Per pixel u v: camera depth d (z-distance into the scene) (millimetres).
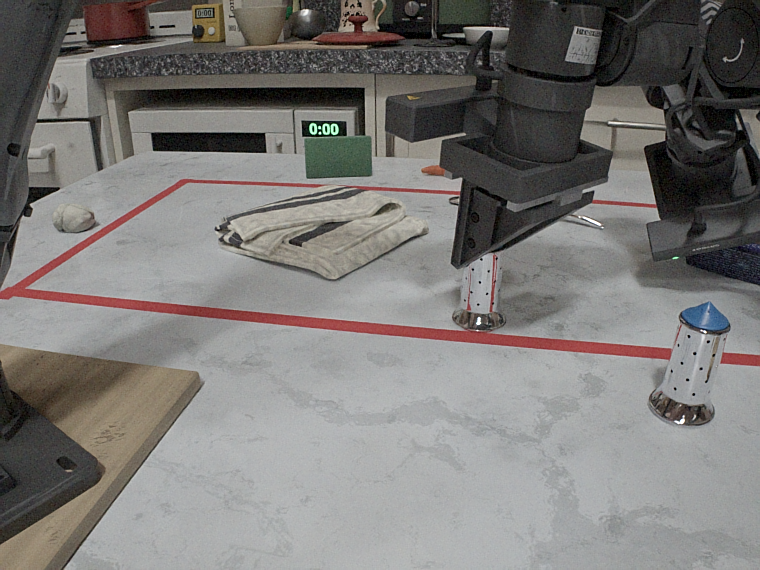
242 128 1151
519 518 304
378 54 1005
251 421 381
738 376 411
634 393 399
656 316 496
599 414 380
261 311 515
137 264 609
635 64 356
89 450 333
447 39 1294
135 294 547
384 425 376
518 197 362
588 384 411
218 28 1338
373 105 1081
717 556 271
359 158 876
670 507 304
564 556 280
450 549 287
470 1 1248
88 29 1424
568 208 392
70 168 1171
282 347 462
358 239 607
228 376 427
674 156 486
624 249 630
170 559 281
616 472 331
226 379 423
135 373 405
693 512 299
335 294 542
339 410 391
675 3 349
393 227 644
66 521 283
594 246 638
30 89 261
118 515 306
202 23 1346
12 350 431
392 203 679
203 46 1234
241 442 362
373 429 373
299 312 512
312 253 586
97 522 301
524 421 376
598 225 683
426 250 632
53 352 429
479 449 354
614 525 296
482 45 414
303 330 485
